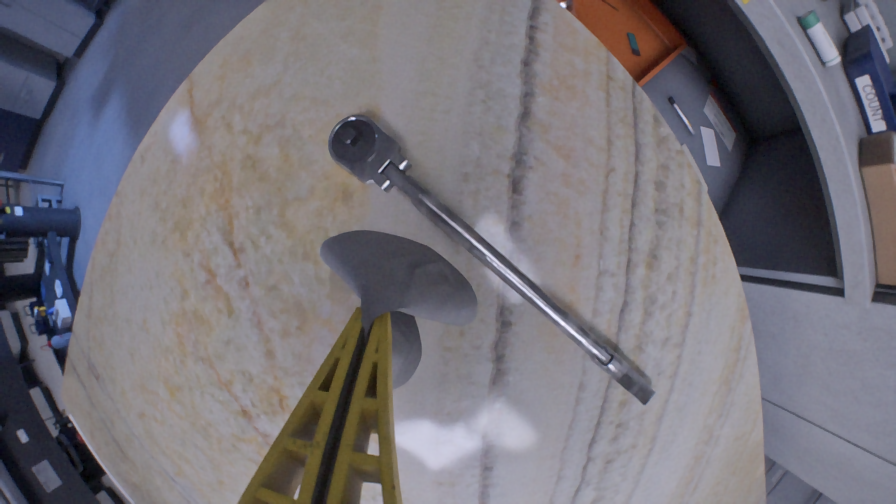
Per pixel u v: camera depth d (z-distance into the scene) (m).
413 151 0.231
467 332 0.233
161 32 0.906
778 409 0.276
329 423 0.060
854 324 0.101
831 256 0.141
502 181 0.233
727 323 0.242
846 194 0.084
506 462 0.236
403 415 0.233
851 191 0.078
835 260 0.133
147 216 0.223
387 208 0.231
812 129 0.097
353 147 0.211
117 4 0.864
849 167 0.074
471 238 0.215
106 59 0.881
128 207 0.222
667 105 0.448
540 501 0.238
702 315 0.240
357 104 0.229
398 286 0.110
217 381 0.228
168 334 0.225
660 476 0.243
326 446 0.055
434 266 0.152
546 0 0.233
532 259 0.234
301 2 0.226
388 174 0.214
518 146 0.233
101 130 0.897
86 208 0.900
